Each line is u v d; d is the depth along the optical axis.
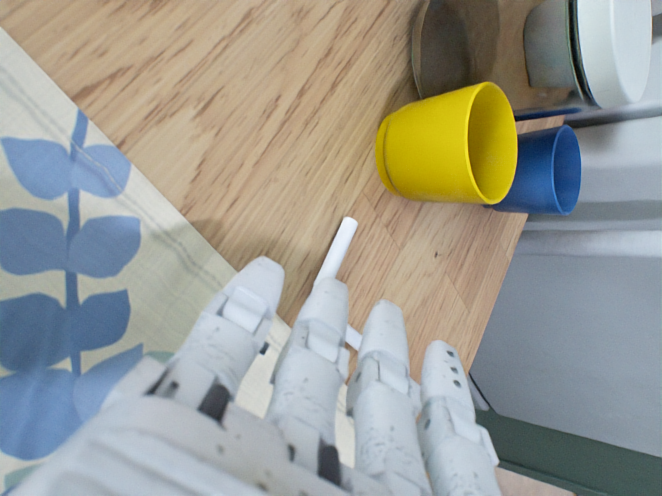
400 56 0.244
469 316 0.307
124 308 0.145
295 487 0.057
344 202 0.217
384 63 0.235
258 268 0.129
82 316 0.137
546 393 0.753
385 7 0.234
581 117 0.445
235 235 0.175
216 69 0.167
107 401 0.063
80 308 0.136
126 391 0.064
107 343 0.142
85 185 0.136
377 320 0.146
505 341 0.689
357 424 0.107
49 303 0.130
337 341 0.123
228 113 0.171
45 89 0.128
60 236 0.132
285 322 0.194
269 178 0.185
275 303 0.122
